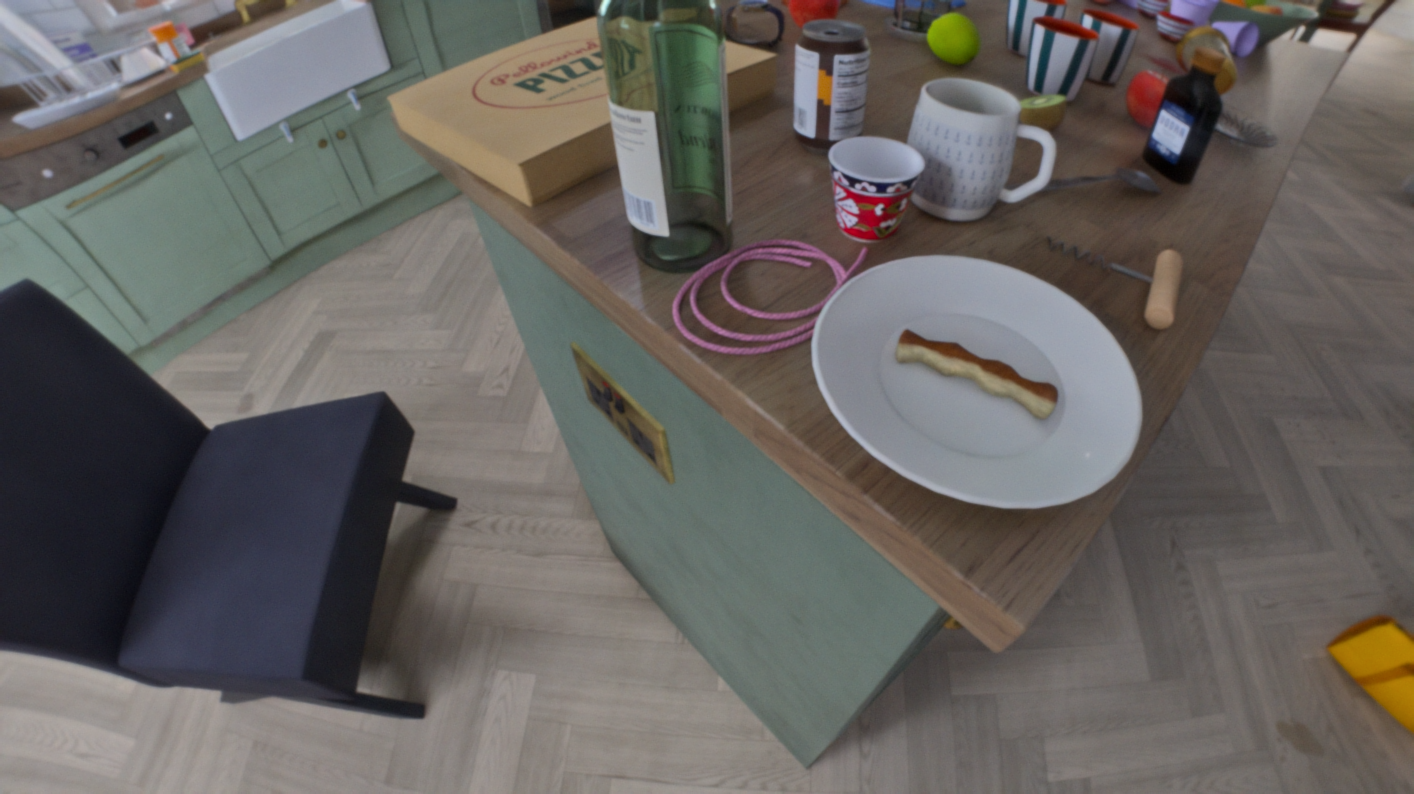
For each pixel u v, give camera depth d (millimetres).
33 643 671
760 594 555
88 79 1348
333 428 1044
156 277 1597
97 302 1473
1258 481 1257
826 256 422
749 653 755
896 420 321
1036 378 341
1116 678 1016
